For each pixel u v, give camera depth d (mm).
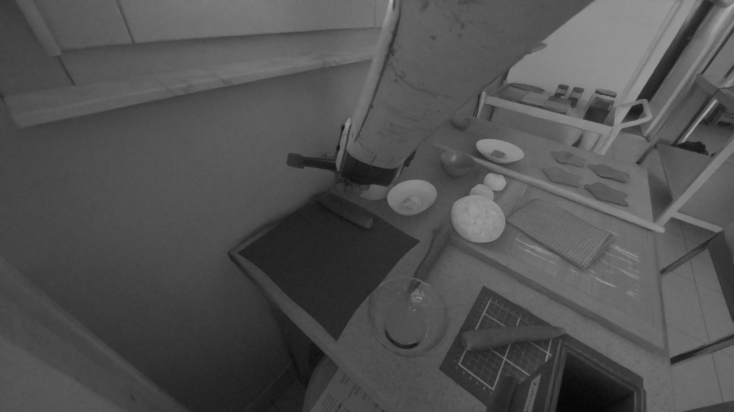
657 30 1121
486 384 359
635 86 1241
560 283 480
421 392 349
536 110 1152
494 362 381
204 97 391
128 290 416
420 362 378
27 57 266
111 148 330
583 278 492
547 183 712
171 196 411
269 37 458
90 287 372
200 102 389
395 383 356
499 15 79
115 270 390
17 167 273
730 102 1514
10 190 275
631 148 2889
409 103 143
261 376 849
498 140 924
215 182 460
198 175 431
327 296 449
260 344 770
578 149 988
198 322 556
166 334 505
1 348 173
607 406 168
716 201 1719
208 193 458
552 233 571
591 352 400
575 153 959
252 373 800
